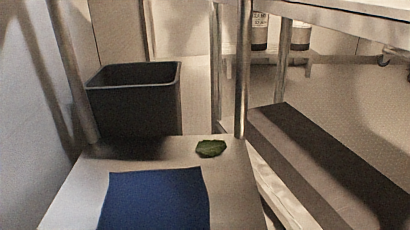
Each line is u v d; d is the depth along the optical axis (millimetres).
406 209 596
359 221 576
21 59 567
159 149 782
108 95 827
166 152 768
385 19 330
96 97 829
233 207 581
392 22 321
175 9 2110
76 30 846
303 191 733
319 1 437
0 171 491
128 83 1063
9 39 525
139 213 567
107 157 750
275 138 897
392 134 1324
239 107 761
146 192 625
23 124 572
